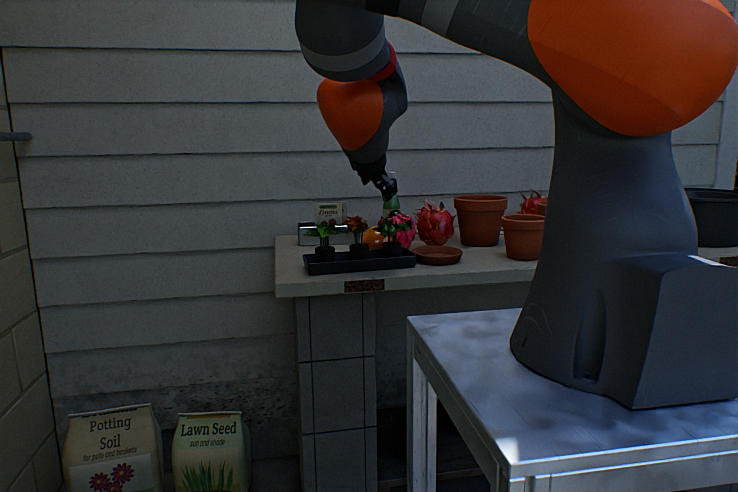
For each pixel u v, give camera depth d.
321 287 1.115
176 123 1.543
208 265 1.640
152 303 1.632
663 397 0.525
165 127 1.539
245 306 1.687
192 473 1.522
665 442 0.472
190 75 1.524
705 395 0.534
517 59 0.562
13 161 1.464
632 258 0.550
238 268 1.658
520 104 1.729
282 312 1.712
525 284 1.859
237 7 1.514
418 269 1.197
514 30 0.539
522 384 0.585
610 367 0.552
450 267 1.211
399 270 1.190
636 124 0.536
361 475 1.316
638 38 0.475
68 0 1.433
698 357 0.523
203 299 1.659
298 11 0.738
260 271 1.672
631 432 0.488
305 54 0.788
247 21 1.525
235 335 1.694
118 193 1.548
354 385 1.265
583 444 0.470
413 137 1.679
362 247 1.195
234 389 1.734
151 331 1.644
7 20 1.414
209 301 1.664
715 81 0.482
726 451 0.487
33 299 1.542
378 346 1.798
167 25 1.487
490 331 0.744
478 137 1.719
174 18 1.488
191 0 1.490
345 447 1.293
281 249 1.431
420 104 1.668
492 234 1.418
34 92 1.457
